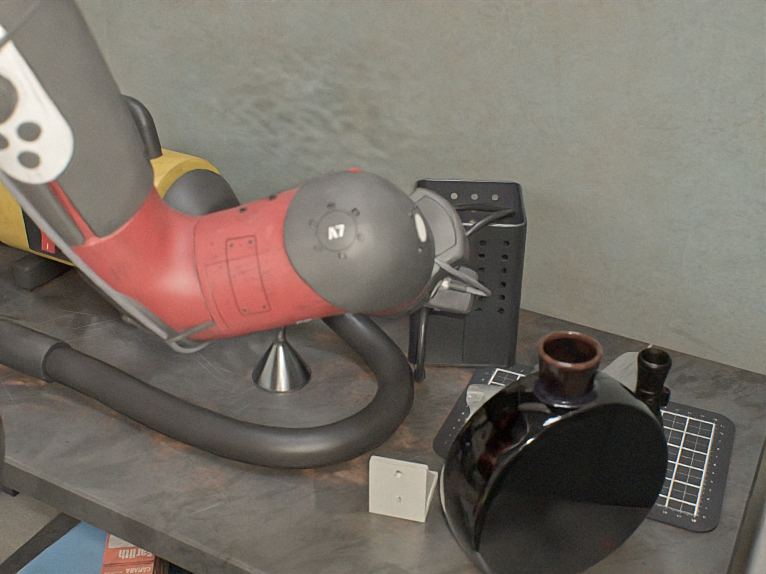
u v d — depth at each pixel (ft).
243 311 1.959
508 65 3.328
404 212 1.936
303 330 3.554
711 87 3.030
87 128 1.665
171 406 2.944
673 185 3.237
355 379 3.286
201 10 3.862
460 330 3.274
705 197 3.202
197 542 2.610
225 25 3.838
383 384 3.080
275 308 1.957
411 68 3.518
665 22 3.007
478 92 3.431
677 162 3.194
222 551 2.583
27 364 3.179
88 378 3.080
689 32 2.986
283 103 3.875
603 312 3.595
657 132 3.180
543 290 3.679
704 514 2.719
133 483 2.813
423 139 3.632
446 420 3.079
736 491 2.820
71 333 3.513
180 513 2.707
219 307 1.953
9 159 1.643
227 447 2.842
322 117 3.813
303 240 1.882
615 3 3.055
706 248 3.282
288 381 3.209
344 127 3.783
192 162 3.449
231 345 3.459
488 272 3.157
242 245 1.929
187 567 2.675
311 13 3.619
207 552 2.591
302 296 1.933
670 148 3.184
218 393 3.205
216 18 3.844
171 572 4.629
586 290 3.587
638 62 3.105
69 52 1.593
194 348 2.112
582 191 3.410
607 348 3.477
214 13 3.837
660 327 3.507
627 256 3.441
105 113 1.694
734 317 3.348
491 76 3.378
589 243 3.491
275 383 3.204
